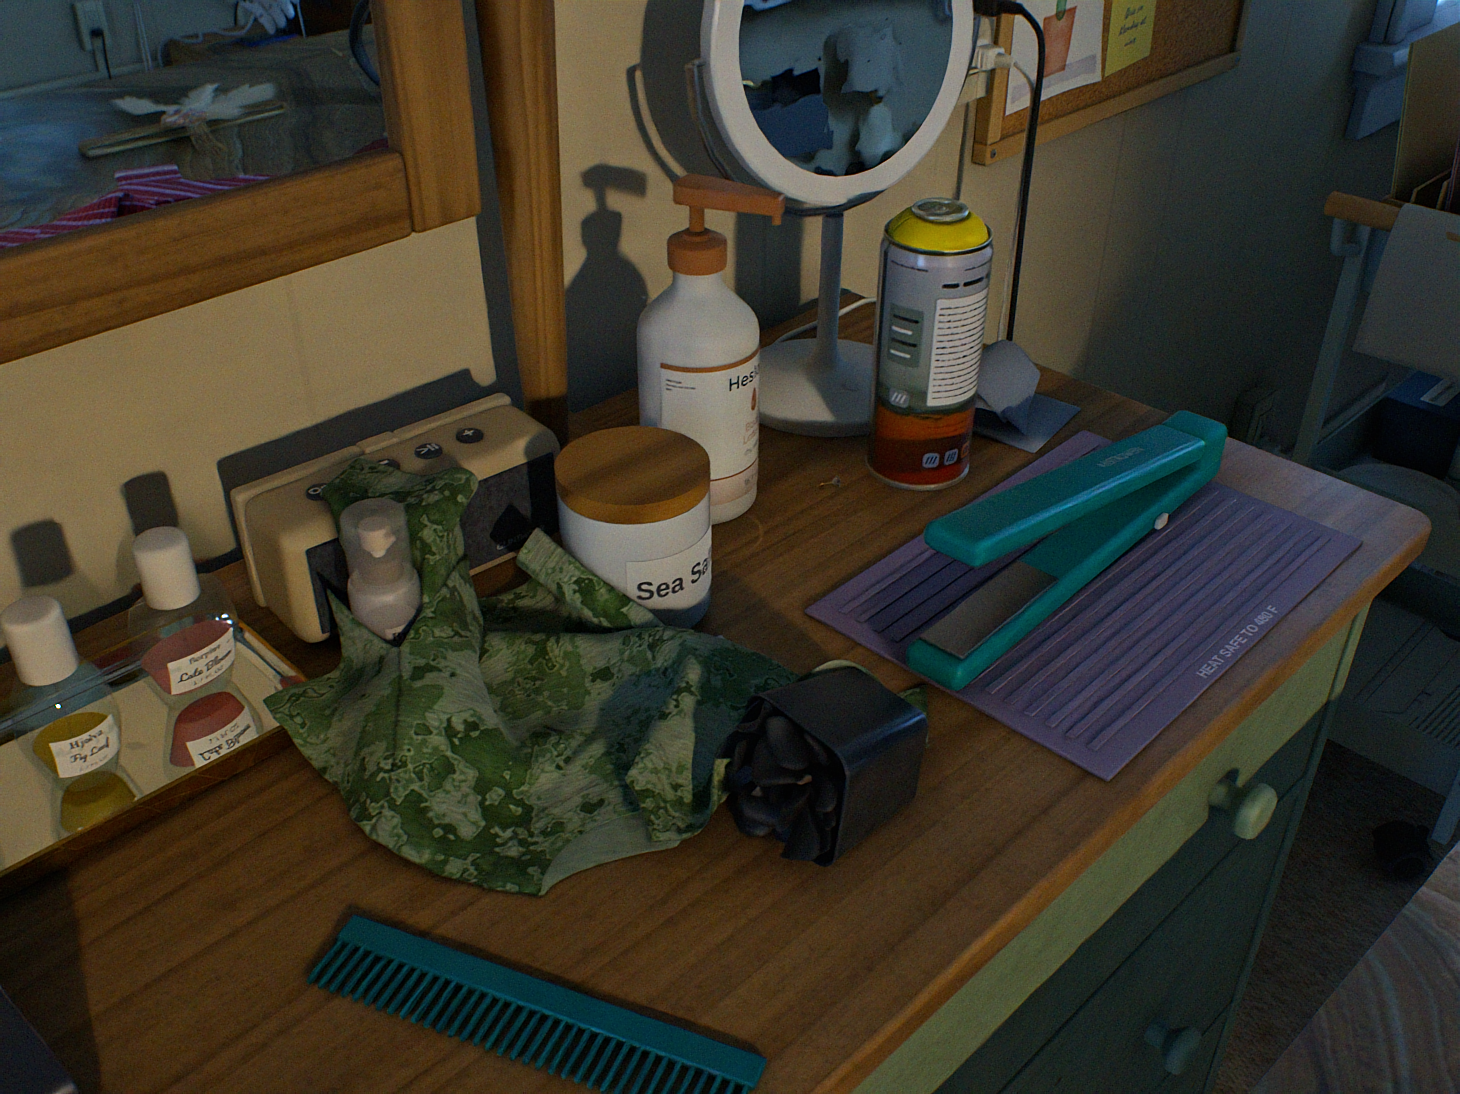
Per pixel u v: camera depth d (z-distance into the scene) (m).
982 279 0.802
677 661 0.673
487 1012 0.549
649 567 0.709
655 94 0.923
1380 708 1.759
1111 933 0.776
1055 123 1.252
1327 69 1.654
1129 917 0.789
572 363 0.969
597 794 0.641
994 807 0.643
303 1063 0.529
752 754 0.612
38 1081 0.458
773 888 0.602
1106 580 0.786
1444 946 0.685
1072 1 1.202
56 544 0.750
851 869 0.611
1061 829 0.631
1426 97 1.419
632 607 0.711
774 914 0.590
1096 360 1.532
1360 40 1.687
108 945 0.575
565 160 0.892
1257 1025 1.521
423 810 0.618
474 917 0.588
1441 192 1.393
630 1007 0.551
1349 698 1.770
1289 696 0.842
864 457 0.903
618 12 0.874
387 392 0.866
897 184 1.150
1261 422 1.887
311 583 0.710
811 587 0.785
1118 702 0.700
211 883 0.603
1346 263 1.457
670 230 0.984
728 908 0.593
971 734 0.684
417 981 0.561
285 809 0.640
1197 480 0.849
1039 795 0.649
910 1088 0.645
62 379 0.716
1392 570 0.815
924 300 0.799
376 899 0.596
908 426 0.846
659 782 0.630
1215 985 1.021
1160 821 0.757
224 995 0.555
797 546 0.818
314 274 0.796
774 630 0.752
